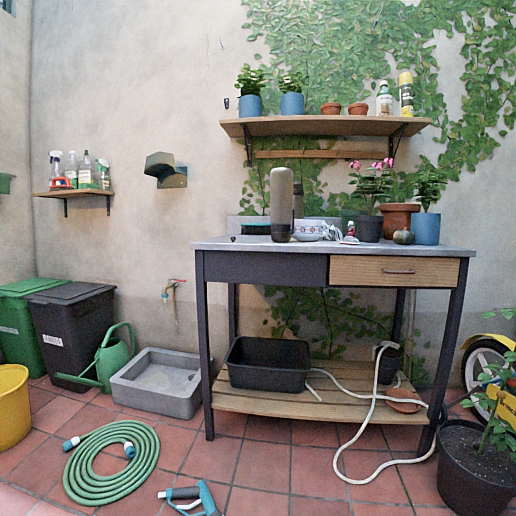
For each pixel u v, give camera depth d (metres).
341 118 0.880
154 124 1.200
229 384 0.974
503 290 1.015
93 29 1.190
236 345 1.117
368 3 0.954
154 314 1.333
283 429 0.935
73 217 1.354
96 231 1.335
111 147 1.256
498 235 0.992
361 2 0.957
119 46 1.178
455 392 1.077
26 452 0.725
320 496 0.652
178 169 1.120
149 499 0.629
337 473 0.720
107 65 1.203
